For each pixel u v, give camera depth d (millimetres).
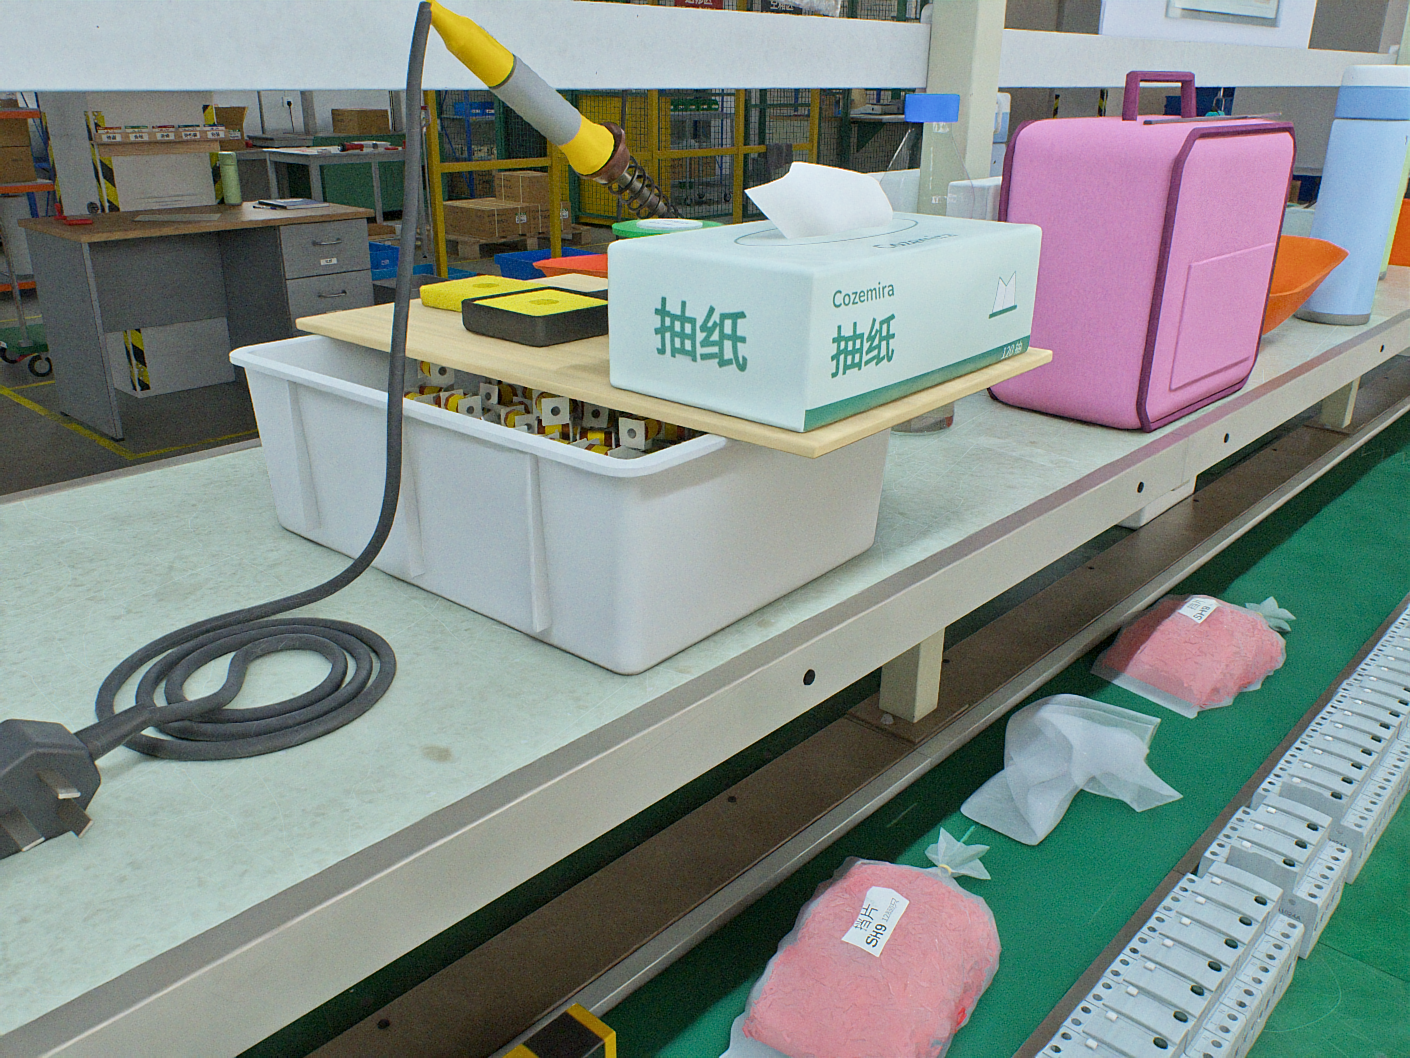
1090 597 1328
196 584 547
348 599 534
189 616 515
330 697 439
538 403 557
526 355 553
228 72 500
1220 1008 699
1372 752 934
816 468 528
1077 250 774
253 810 382
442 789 395
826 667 513
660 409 472
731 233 503
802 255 446
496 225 8559
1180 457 784
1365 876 889
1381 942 822
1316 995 773
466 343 576
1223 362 845
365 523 554
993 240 512
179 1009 311
